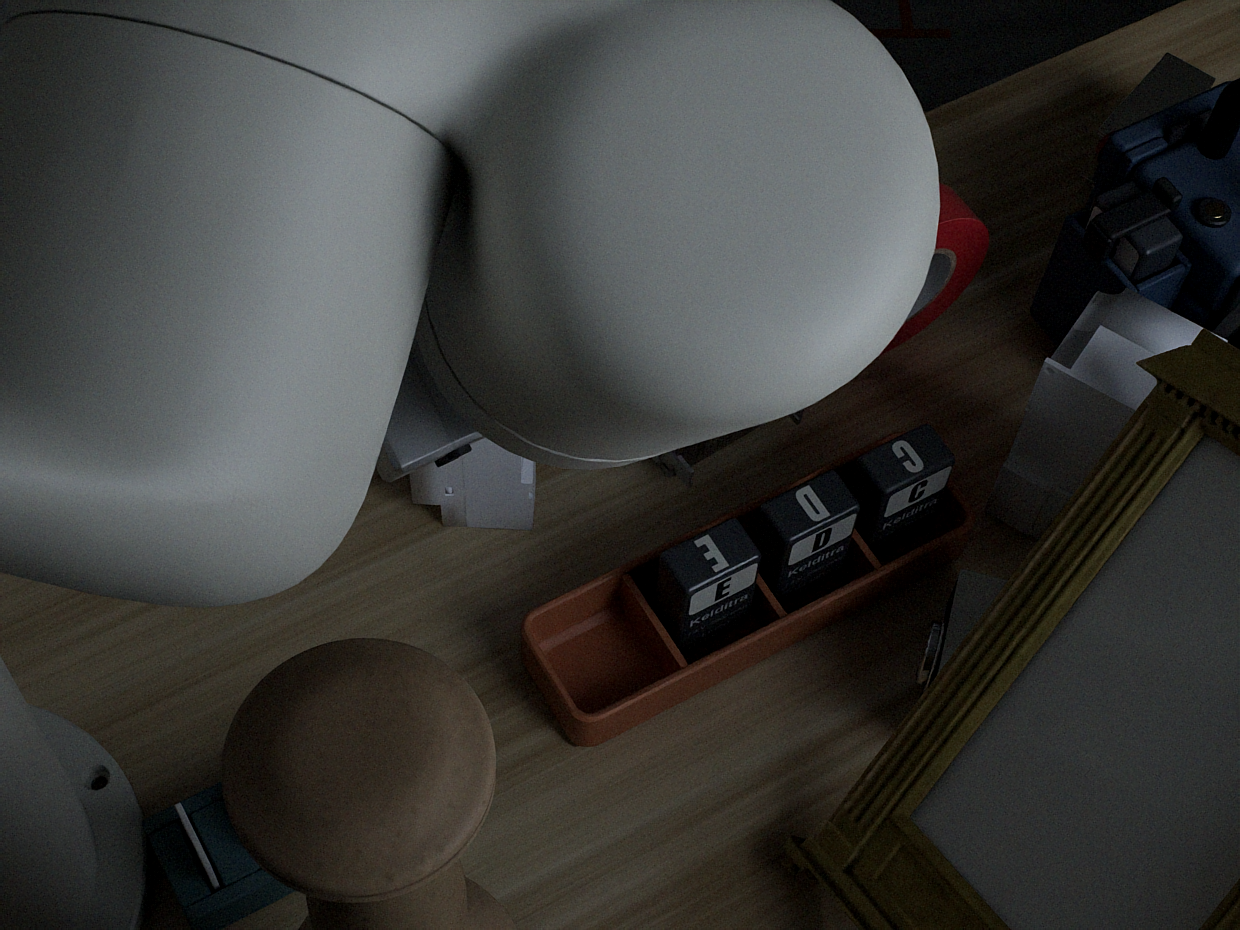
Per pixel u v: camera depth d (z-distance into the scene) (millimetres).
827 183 292
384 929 363
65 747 621
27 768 520
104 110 272
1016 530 689
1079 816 551
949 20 2059
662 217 286
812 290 291
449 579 670
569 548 678
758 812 629
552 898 611
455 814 321
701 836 624
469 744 327
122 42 274
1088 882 542
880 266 294
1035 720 574
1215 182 670
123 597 294
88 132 272
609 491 691
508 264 292
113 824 608
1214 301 667
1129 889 532
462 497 663
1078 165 781
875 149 294
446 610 664
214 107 272
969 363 727
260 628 657
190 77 272
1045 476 661
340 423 287
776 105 291
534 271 288
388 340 295
